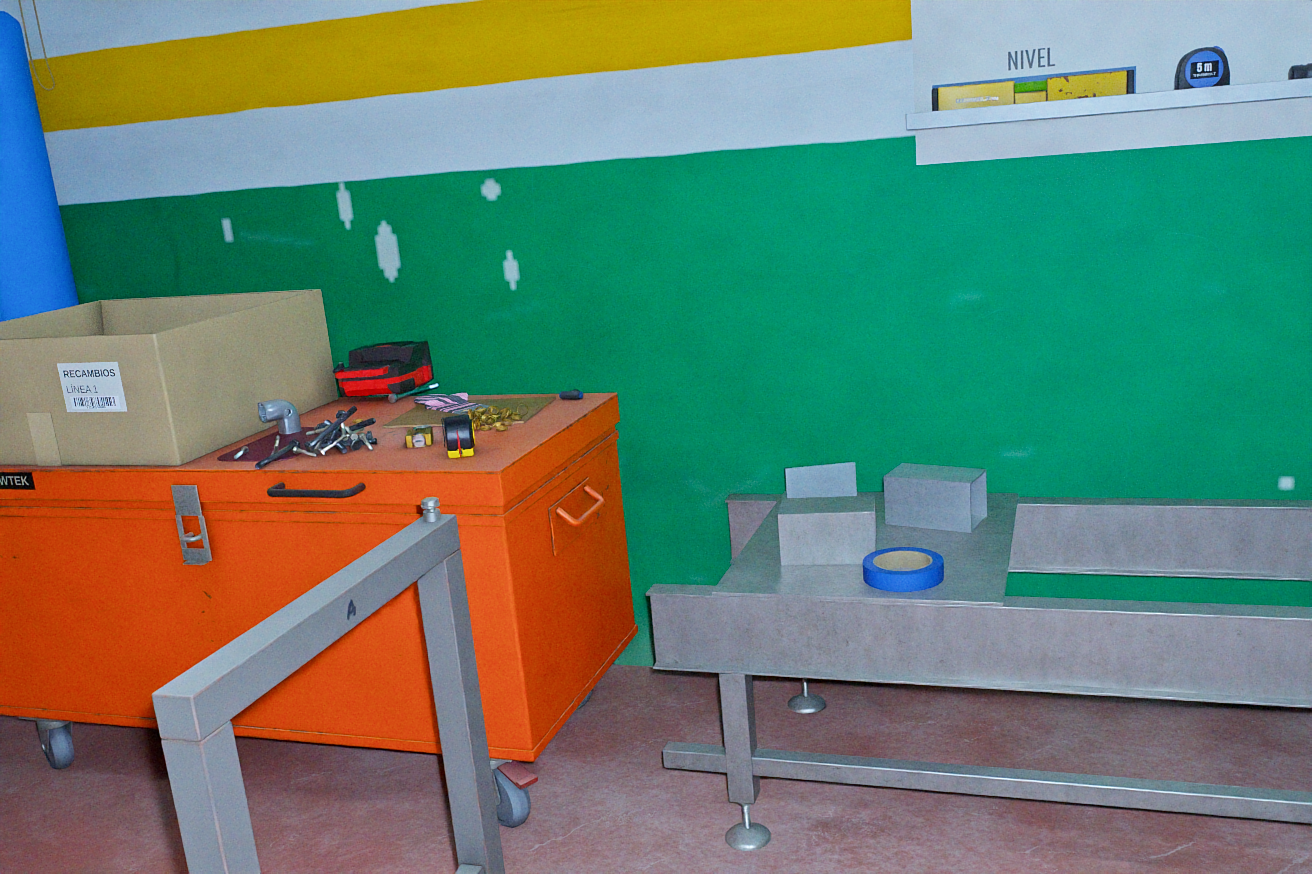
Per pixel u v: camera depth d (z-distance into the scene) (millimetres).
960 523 1894
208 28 2408
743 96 2121
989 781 1698
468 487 1765
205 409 1998
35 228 2489
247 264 2526
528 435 1932
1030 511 2035
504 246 2336
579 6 2168
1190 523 1961
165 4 2423
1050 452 2121
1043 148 1980
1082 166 1983
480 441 1922
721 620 1774
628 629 2264
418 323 2438
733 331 2240
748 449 2293
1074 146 1965
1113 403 2067
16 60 2442
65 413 1984
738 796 1825
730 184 2169
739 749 1803
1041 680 1649
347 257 2448
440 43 2267
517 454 1822
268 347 2154
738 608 1760
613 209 2249
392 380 2276
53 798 2172
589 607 2083
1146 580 2129
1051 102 1848
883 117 2058
